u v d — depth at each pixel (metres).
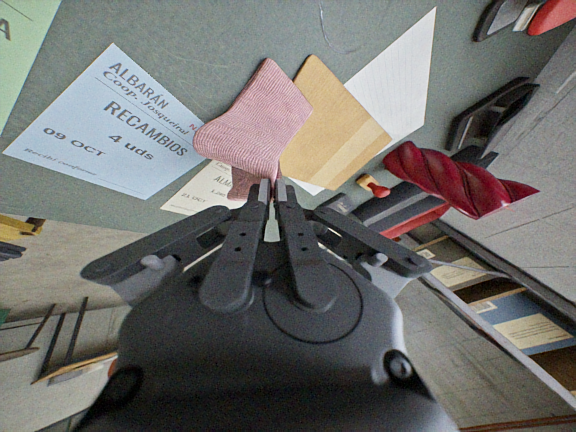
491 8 0.167
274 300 0.052
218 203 0.281
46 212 0.197
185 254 0.077
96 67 0.119
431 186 0.283
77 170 0.170
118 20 0.107
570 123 0.306
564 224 0.462
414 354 1.865
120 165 0.179
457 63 0.211
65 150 0.153
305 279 0.050
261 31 0.132
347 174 0.330
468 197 0.244
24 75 0.112
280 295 0.054
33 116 0.129
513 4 0.168
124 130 0.155
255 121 0.160
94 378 1.780
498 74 0.249
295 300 0.052
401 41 0.169
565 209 0.431
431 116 0.277
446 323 1.842
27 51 0.105
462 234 0.959
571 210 0.420
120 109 0.142
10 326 1.659
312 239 0.067
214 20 0.119
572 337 0.759
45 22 0.099
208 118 0.170
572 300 0.688
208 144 0.127
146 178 0.201
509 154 0.428
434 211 0.833
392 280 0.067
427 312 1.947
